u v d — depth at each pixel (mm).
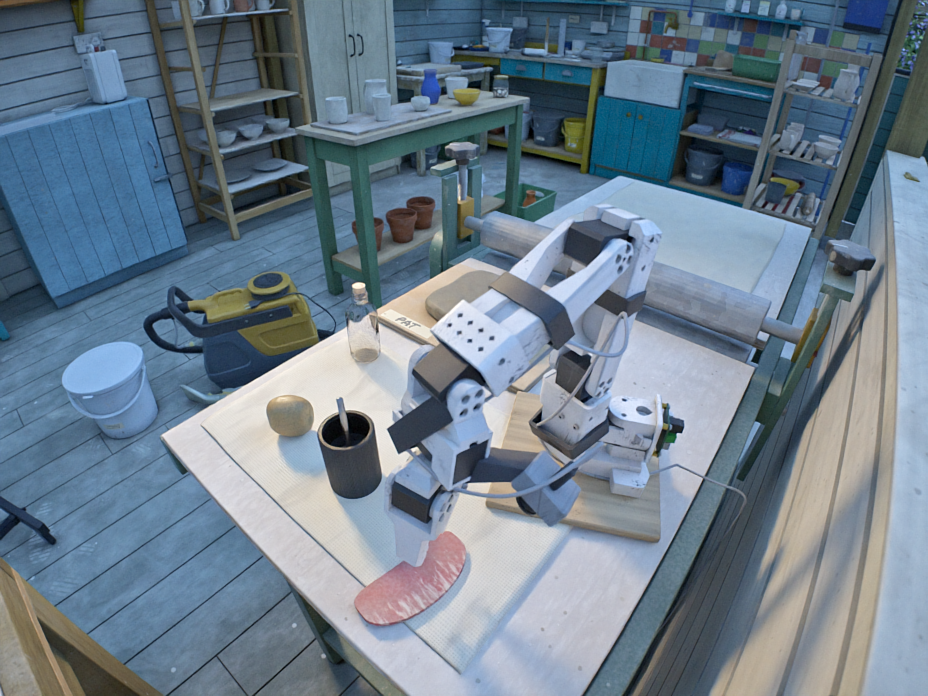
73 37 2178
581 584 390
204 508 1409
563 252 332
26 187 1963
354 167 1861
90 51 2291
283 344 1815
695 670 471
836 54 1982
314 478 477
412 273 2590
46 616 487
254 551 1302
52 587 1160
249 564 1269
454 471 294
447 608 372
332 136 1821
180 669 1029
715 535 1120
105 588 1177
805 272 882
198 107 2633
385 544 419
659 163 3554
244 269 2641
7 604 399
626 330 323
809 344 547
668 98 3304
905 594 175
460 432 284
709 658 448
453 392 278
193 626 1118
